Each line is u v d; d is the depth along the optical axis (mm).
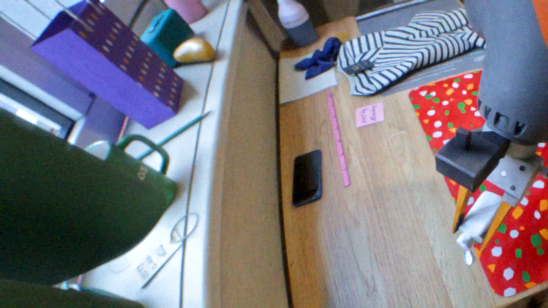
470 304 457
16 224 93
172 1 522
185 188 350
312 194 547
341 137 614
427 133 594
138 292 290
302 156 590
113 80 331
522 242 488
